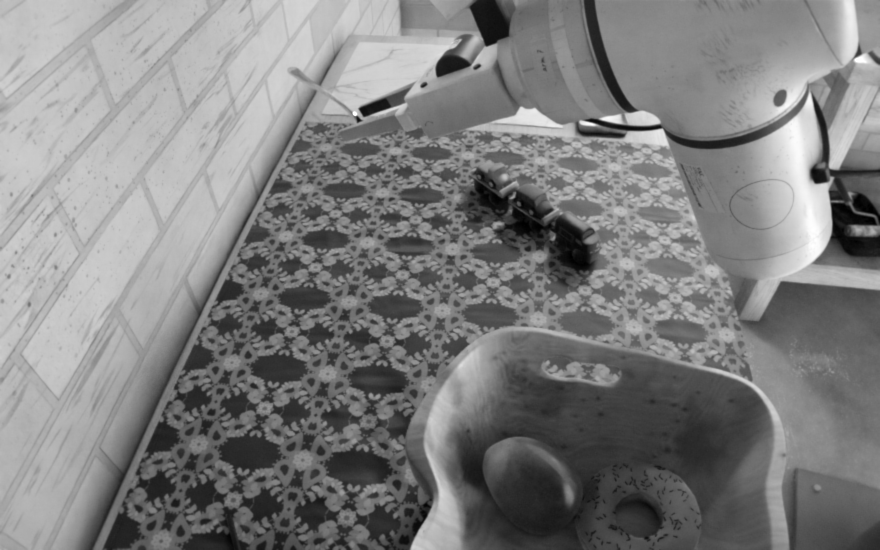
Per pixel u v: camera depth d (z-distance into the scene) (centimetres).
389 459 57.8
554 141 93.9
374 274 74.7
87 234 51.0
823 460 145.5
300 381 64.0
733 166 36.8
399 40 119.7
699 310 69.9
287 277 74.5
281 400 62.4
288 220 81.9
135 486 55.5
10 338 42.5
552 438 55.7
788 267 41.7
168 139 62.9
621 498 49.9
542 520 46.9
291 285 73.6
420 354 66.3
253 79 82.9
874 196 181.7
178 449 58.4
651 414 54.0
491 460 49.5
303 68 102.6
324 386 63.6
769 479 45.5
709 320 68.8
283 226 81.0
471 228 80.2
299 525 53.2
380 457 57.9
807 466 144.7
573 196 84.6
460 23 180.8
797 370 165.3
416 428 49.2
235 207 81.7
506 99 41.1
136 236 58.8
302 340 67.8
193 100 67.2
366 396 62.7
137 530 52.4
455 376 51.8
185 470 56.8
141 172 58.5
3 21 38.6
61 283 48.1
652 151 92.1
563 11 35.4
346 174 88.7
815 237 40.6
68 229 48.4
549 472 47.0
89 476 53.1
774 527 43.0
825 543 129.4
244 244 78.8
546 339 53.8
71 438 50.4
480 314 70.1
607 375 64.0
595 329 68.3
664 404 53.4
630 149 92.5
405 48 116.7
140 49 55.6
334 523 53.3
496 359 54.1
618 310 70.2
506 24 39.3
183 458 57.7
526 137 94.7
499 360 54.2
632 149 92.5
